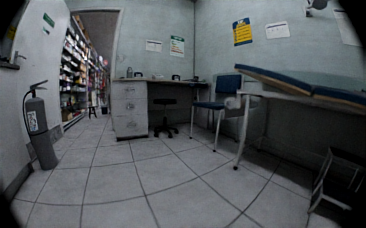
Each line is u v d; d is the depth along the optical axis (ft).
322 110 1.576
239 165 2.838
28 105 1.047
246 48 3.706
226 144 4.288
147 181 2.238
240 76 3.950
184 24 5.962
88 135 4.319
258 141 3.765
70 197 1.179
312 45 1.420
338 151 0.747
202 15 5.479
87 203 1.248
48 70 2.326
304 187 1.336
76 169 2.019
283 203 1.233
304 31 1.470
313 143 1.847
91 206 1.225
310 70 1.751
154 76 4.357
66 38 3.356
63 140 3.312
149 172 2.564
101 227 0.920
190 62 6.808
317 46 1.274
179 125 6.870
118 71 4.847
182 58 6.470
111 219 1.132
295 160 2.358
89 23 6.258
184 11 5.693
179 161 3.145
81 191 1.451
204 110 6.378
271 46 2.759
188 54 6.613
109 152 3.230
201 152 3.693
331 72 1.098
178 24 5.771
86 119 7.224
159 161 3.090
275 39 2.530
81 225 0.781
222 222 1.248
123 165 2.695
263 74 1.790
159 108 6.240
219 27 4.641
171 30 5.671
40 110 1.412
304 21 1.294
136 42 4.913
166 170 2.703
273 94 1.732
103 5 3.251
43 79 2.107
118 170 2.451
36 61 1.462
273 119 3.193
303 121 2.195
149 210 1.494
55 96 3.136
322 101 0.865
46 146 1.563
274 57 2.786
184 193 1.964
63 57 3.637
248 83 3.972
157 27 5.217
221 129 5.505
